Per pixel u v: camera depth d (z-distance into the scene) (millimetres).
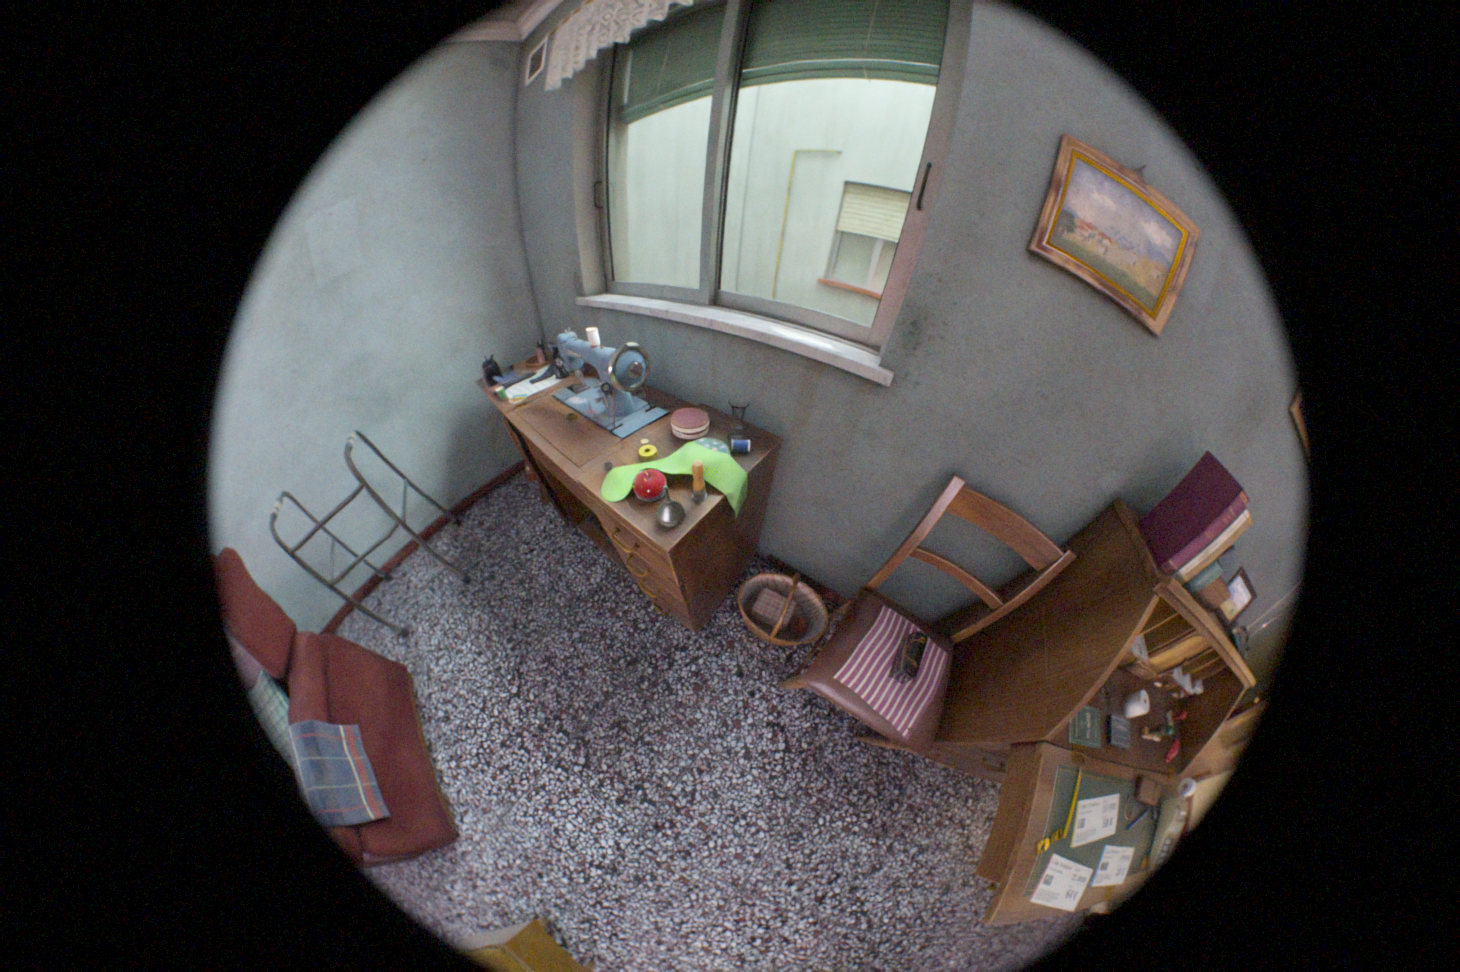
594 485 532
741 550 951
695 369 825
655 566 589
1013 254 271
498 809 383
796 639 1057
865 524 832
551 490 1068
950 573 635
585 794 538
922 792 626
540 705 710
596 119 406
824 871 436
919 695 549
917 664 532
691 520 506
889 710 525
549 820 430
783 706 871
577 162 496
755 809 602
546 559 1134
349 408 463
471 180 439
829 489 829
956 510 564
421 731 433
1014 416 427
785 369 664
